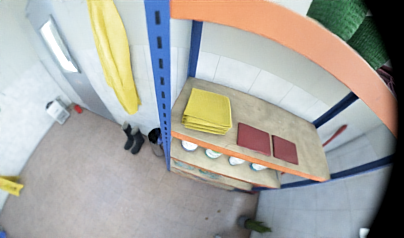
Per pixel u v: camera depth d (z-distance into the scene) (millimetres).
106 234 793
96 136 1629
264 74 348
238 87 467
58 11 372
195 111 335
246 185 753
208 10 82
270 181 474
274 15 52
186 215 965
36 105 1364
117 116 1510
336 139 244
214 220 891
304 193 407
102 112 1707
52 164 1286
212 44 368
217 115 323
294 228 310
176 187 1176
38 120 1468
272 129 334
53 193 1002
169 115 286
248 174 531
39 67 1196
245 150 298
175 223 914
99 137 1617
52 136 1632
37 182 1046
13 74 781
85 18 414
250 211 872
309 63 191
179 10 93
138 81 744
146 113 1074
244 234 710
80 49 660
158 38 133
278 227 453
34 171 1152
